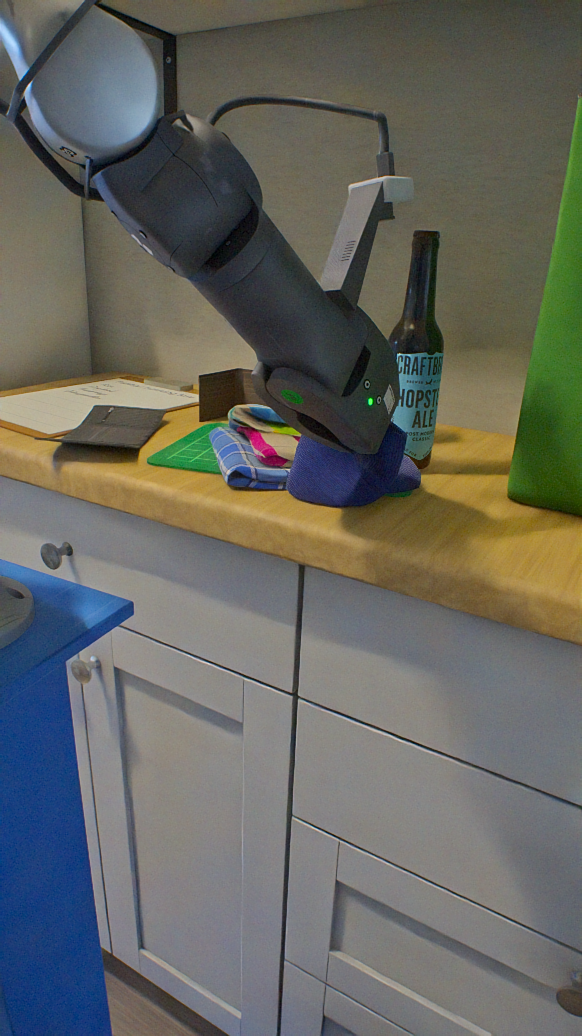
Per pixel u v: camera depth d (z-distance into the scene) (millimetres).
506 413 833
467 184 774
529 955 586
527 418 573
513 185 749
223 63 879
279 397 498
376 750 603
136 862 891
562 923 557
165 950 927
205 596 654
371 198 472
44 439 656
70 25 312
